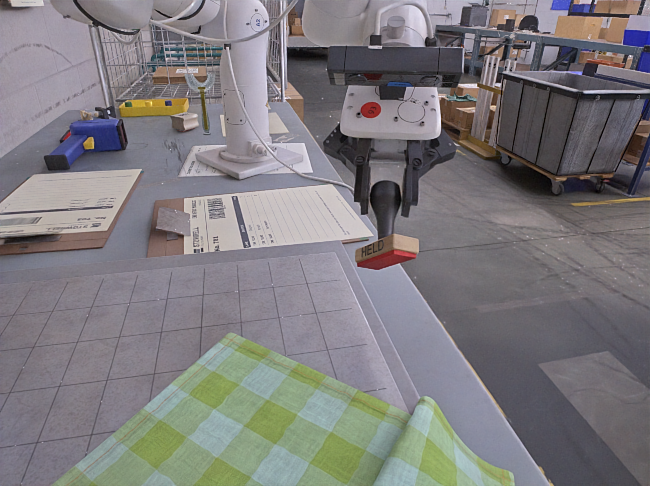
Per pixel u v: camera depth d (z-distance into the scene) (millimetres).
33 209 703
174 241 616
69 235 627
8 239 610
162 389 325
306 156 977
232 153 899
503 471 317
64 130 1158
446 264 2252
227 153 907
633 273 2199
